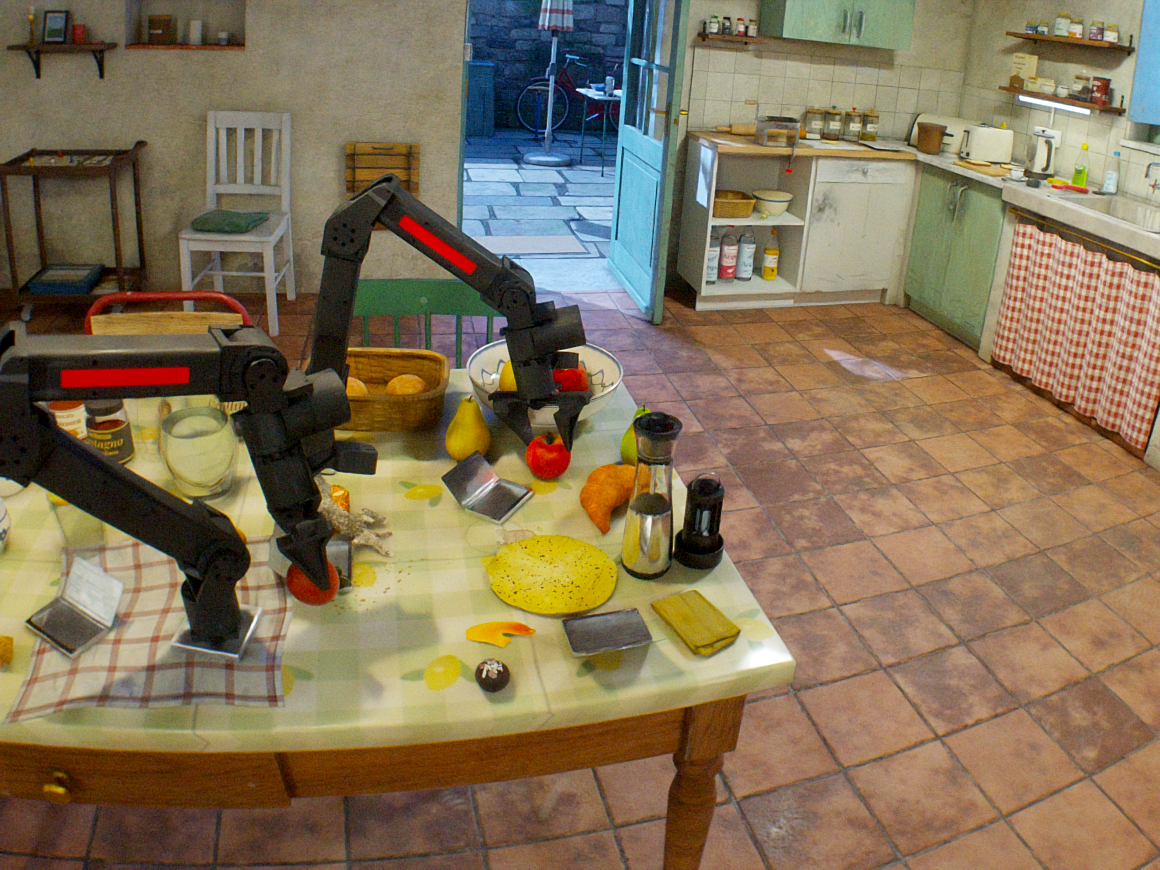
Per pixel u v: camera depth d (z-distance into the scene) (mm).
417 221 1050
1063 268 3206
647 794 1341
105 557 797
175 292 1485
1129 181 3545
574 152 8288
